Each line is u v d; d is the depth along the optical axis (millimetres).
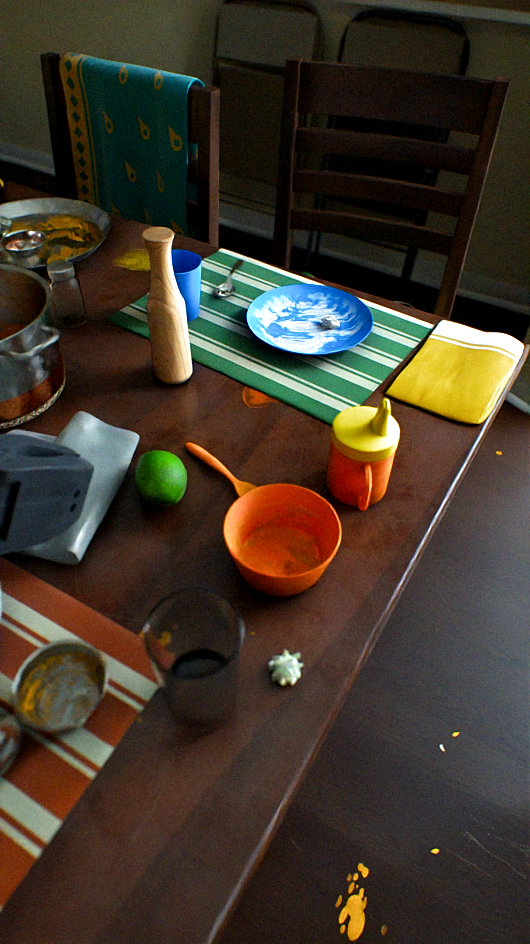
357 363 880
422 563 1557
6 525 513
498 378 838
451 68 1955
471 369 854
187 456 748
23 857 454
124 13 2521
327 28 2148
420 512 690
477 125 1208
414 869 1099
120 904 436
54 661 541
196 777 495
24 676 519
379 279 2541
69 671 550
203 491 709
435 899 1068
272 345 872
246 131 2412
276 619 595
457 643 1405
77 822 472
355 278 2544
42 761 501
